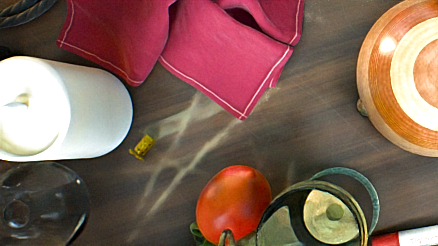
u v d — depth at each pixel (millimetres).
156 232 653
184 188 655
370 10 663
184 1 636
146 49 634
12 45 661
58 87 535
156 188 655
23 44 661
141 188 655
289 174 656
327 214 626
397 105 548
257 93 654
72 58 661
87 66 660
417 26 548
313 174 656
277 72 656
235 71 648
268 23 634
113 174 655
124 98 643
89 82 586
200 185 655
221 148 657
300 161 656
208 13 619
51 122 546
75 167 656
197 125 658
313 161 656
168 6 615
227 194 593
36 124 546
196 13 624
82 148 590
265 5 658
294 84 660
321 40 662
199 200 608
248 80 651
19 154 543
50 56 661
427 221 654
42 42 661
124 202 654
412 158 657
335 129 658
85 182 655
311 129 658
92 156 642
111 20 642
